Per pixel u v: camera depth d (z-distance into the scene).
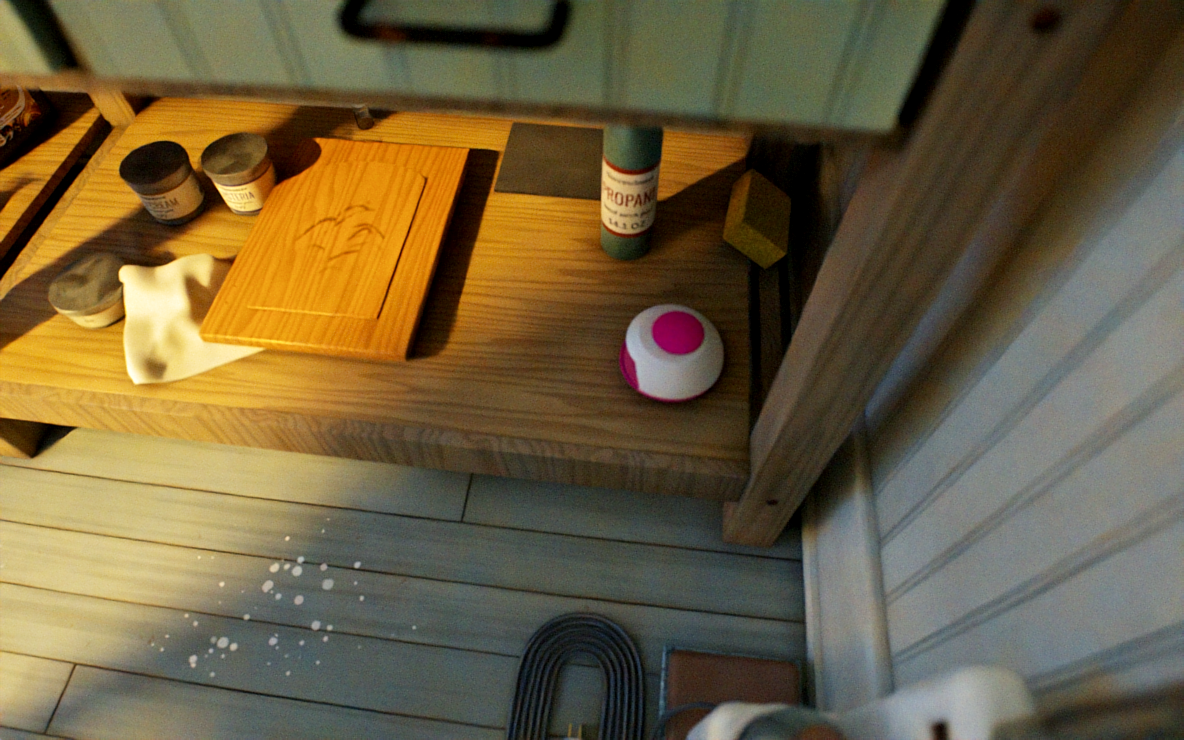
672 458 0.836
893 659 0.712
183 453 1.060
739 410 0.872
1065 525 0.458
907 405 0.749
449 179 1.049
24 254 1.046
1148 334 0.398
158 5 0.385
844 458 0.884
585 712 0.864
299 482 1.035
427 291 0.940
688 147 1.147
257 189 1.022
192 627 0.918
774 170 1.139
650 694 0.876
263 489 1.028
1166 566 0.366
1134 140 0.424
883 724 0.459
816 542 0.967
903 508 0.731
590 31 0.371
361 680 0.884
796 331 0.664
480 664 0.896
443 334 0.936
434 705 0.868
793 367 0.662
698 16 0.356
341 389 0.888
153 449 1.064
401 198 1.023
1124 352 0.418
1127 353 0.415
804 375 0.620
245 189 1.011
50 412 0.913
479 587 0.951
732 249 1.022
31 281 0.989
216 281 0.969
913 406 0.733
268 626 0.920
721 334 0.937
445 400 0.880
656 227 1.046
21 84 0.463
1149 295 0.400
